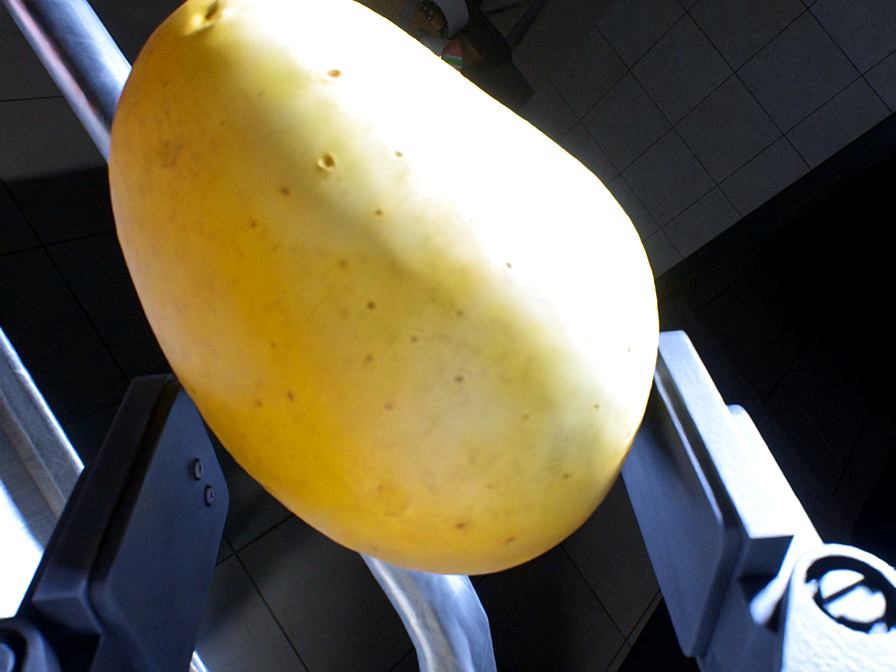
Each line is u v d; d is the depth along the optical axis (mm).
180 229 89
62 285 1140
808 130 1693
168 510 98
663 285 2042
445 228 80
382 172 83
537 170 88
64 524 95
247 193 85
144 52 98
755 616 78
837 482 2292
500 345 79
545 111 2109
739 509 80
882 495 2418
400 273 79
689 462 89
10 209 1154
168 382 109
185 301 91
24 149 1221
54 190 1215
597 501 97
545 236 83
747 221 1836
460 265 79
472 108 92
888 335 3230
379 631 1158
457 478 82
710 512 83
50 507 260
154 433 98
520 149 89
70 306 1131
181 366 97
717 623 90
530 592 1371
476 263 79
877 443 2600
